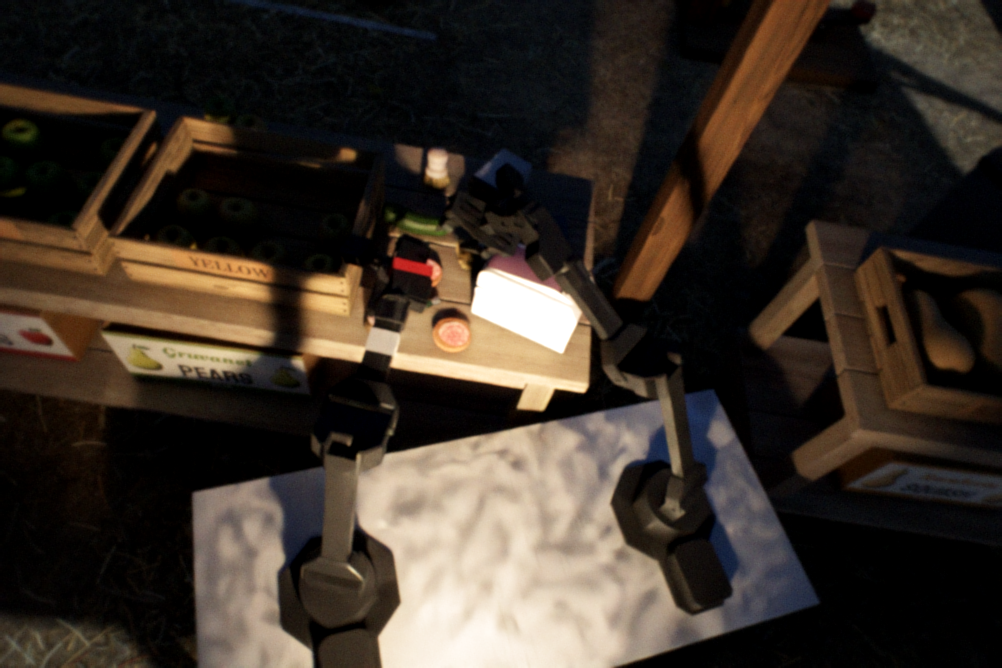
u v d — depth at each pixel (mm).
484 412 1682
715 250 2410
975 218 1953
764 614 1178
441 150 1360
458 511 1205
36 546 1561
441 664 1063
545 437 1311
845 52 3186
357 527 1164
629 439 1335
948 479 1569
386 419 851
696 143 1423
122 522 1617
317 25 2830
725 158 1436
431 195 1408
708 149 1421
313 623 1062
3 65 2435
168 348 1453
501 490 1238
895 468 1538
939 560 1857
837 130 2926
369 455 823
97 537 1590
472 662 1071
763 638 1673
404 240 968
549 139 2626
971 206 1957
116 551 1579
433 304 1242
